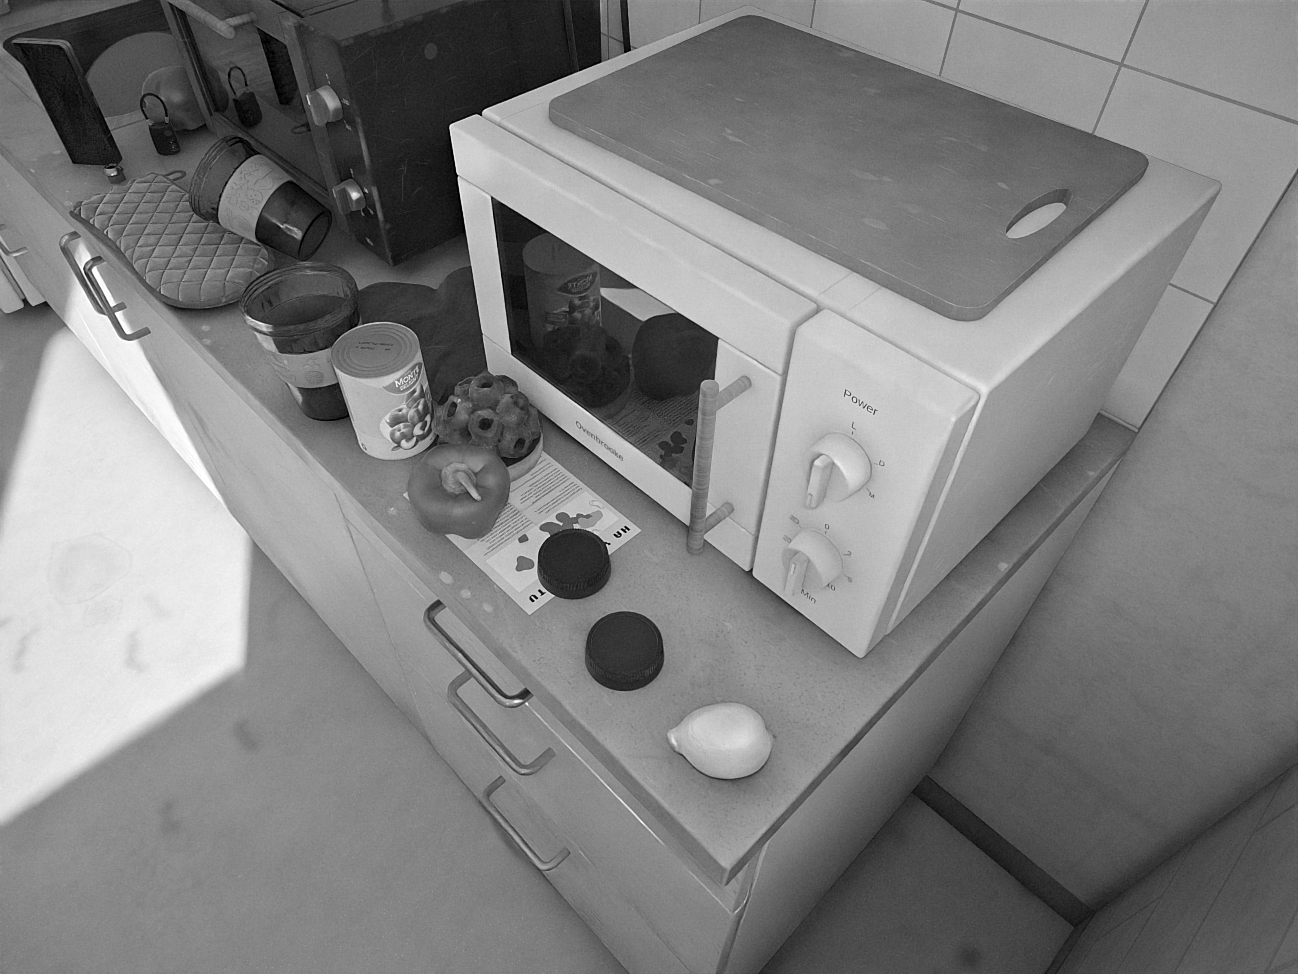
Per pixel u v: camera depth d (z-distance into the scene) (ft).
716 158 2.065
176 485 6.540
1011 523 2.538
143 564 6.061
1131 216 1.982
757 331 1.808
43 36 4.797
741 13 2.728
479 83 3.066
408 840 4.843
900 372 1.634
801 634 2.286
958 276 1.763
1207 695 3.182
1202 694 3.196
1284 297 2.320
